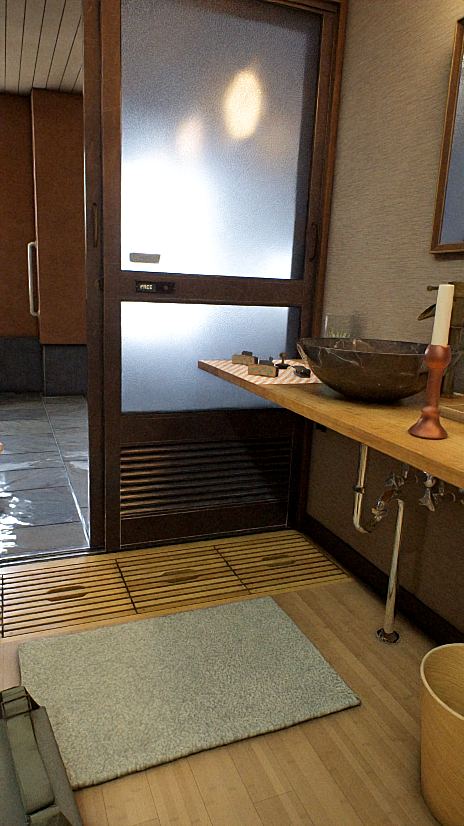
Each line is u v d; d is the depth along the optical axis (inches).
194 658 61.93
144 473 85.30
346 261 82.04
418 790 47.31
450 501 60.67
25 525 94.42
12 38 141.57
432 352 41.84
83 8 70.23
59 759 36.96
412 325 69.37
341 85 81.49
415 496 70.16
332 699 56.38
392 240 72.26
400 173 70.34
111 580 78.07
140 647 63.43
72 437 148.41
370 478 78.76
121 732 51.40
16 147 188.59
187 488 88.99
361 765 49.49
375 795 46.64
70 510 101.34
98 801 44.98
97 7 70.76
